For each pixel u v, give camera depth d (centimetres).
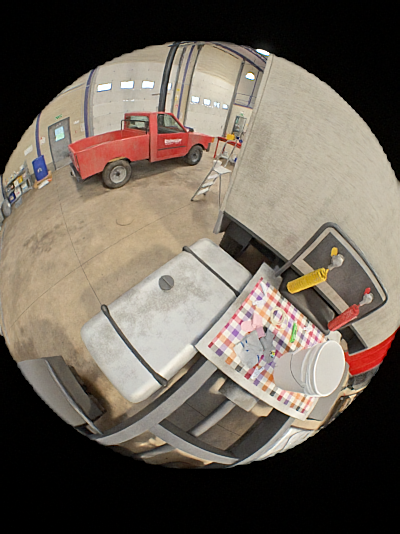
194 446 37.0
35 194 267.1
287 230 97.3
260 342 78.6
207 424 62.3
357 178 43.8
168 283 91.1
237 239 164.2
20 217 205.9
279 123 59.2
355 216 55.2
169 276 95.4
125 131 308.6
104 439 22.7
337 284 72.0
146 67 259.5
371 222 47.1
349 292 66.0
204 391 125.6
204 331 83.8
